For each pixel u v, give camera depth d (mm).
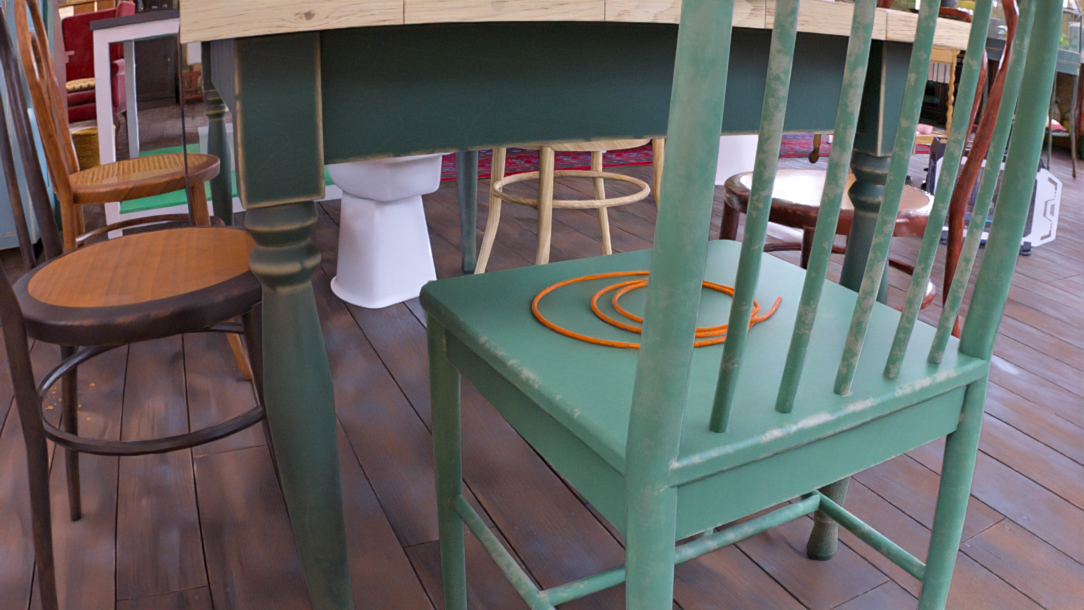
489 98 730
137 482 1309
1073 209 3666
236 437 1486
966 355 709
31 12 1488
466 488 1356
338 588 803
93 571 1061
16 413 1511
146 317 790
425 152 720
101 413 1543
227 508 1261
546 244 1942
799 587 1104
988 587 1063
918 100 521
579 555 1188
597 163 2289
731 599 1086
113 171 1619
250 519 1237
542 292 847
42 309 792
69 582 1026
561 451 661
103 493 1264
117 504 1256
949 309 667
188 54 6886
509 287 874
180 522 1210
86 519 1185
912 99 521
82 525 1167
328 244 2744
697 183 457
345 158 690
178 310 809
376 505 1297
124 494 1269
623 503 582
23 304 809
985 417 1574
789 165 4283
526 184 3657
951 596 1054
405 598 1082
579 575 1143
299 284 695
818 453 630
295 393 713
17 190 926
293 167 648
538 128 760
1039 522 1205
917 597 1061
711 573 1144
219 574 1097
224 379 1726
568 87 760
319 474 749
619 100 787
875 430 660
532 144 763
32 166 976
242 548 1162
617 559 1179
